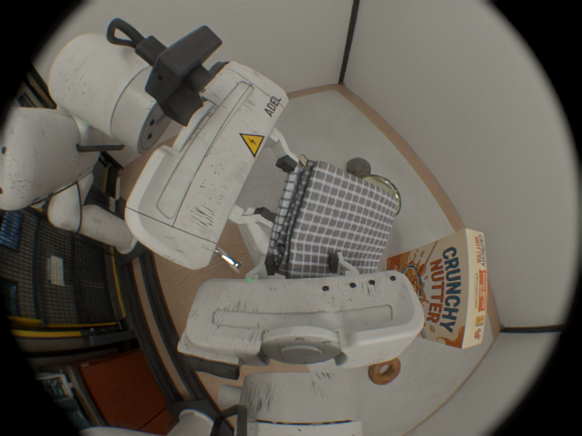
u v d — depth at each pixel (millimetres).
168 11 240
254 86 148
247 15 376
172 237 111
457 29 179
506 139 248
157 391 652
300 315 127
